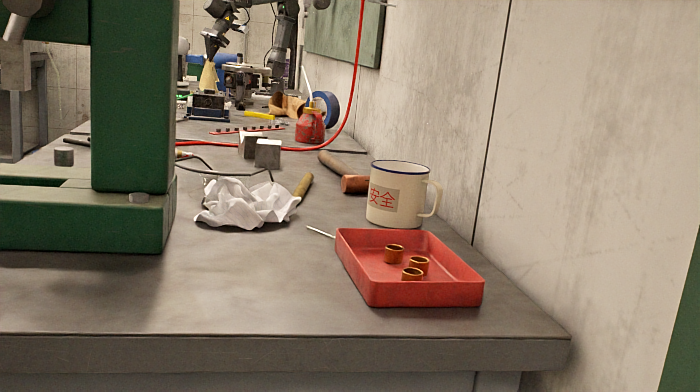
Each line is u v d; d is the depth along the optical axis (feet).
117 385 1.876
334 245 2.645
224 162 4.104
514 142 2.621
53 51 14.041
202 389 1.931
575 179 2.146
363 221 3.055
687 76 1.642
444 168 3.454
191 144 4.585
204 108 5.946
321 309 1.997
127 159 2.342
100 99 2.268
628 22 1.901
